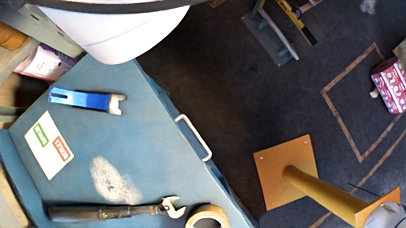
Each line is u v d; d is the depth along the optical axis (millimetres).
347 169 1480
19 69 488
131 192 488
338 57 1541
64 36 456
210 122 1499
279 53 1484
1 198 330
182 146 497
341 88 1524
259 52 1536
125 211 455
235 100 1511
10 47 378
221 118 1501
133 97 504
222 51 1534
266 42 1534
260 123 1501
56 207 452
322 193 902
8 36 346
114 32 111
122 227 481
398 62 1241
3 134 464
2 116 475
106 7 85
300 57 1537
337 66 1536
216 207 470
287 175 1363
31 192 456
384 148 1492
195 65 1525
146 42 123
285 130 1498
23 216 433
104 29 108
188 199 488
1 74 401
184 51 1532
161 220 484
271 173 1465
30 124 497
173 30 1543
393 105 1347
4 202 332
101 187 487
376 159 1485
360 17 1572
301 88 1520
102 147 495
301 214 1455
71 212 434
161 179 491
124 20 107
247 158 1484
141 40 120
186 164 494
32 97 787
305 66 1532
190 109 1504
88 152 494
